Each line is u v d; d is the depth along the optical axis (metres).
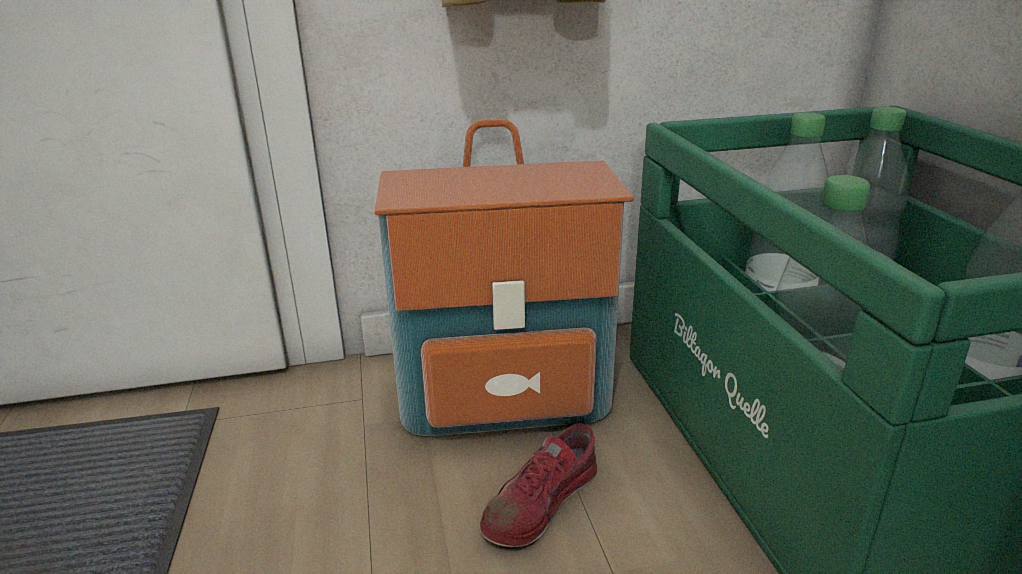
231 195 0.727
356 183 0.779
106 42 0.642
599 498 0.645
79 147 0.676
